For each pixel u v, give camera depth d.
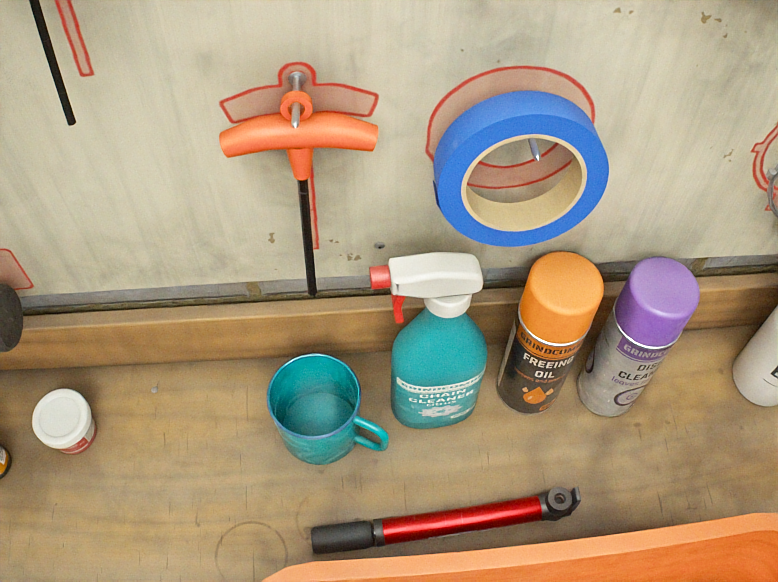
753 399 0.742
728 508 0.686
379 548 0.668
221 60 0.422
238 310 0.707
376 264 0.614
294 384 0.719
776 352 0.675
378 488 0.700
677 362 0.776
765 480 0.701
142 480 0.698
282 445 0.723
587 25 0.418
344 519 0.683
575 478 0.706
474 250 0.608
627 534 0.530
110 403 0.742
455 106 0.470
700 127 0.497
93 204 0.519
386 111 0.469
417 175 0.524
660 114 0.485
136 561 0.654
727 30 0.422
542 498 0.670
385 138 0.490
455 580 0.533
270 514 0.684
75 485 0.692
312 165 0.507
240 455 0.716
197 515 0.681
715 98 0.473
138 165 0.490
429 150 0.503
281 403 0.715
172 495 0.691
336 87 0.449
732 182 0.552
